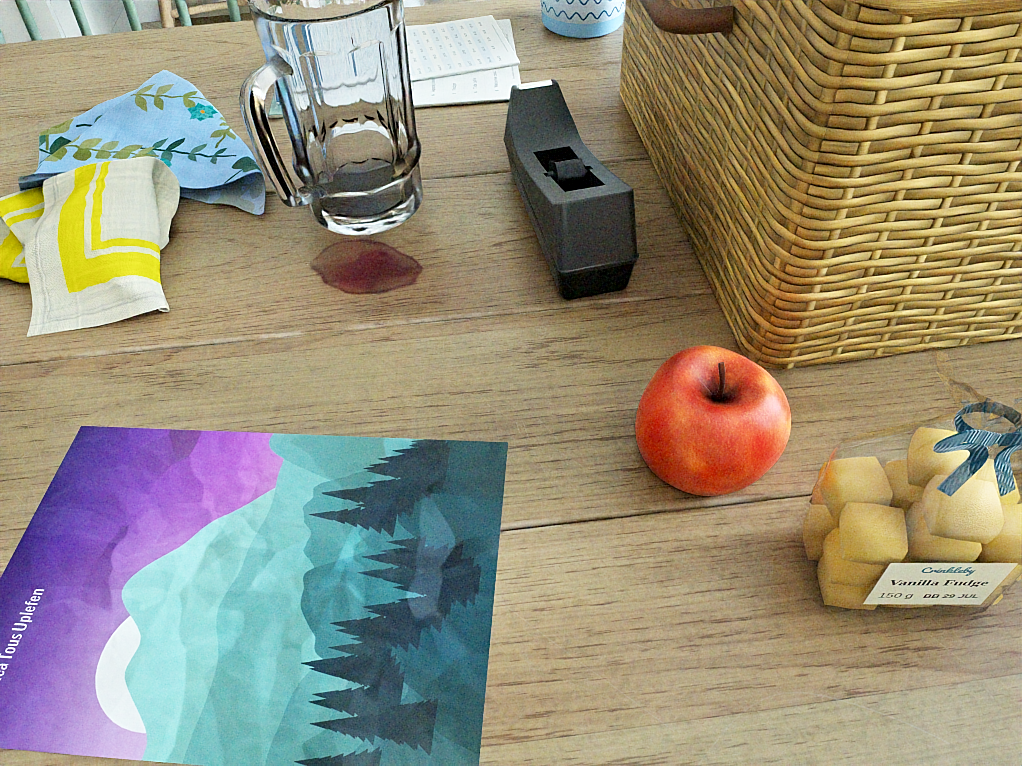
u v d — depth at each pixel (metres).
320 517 0.392
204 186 0.566
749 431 0.352
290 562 0.376
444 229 0.541
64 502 0.402
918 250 0.387
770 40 0.361
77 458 0.420
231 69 0.704
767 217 0.391
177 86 0.639
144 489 0.406
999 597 0.335
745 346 0.445
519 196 0.563
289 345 0.472
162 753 0.319
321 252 0.529
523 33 0.732
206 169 0.584
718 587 0.361
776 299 0.407
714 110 0.442
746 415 0.353
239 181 0.585
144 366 0.464
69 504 0.401
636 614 0.354
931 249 0.388
